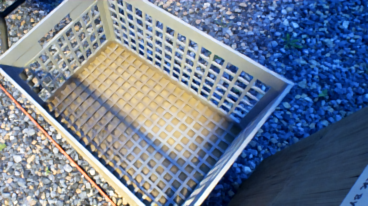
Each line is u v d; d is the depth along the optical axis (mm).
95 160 497
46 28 684
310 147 511
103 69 921
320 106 1071
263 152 1029
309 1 1273
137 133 809
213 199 995
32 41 675
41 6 1536
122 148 808
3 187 1127
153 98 848
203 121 804
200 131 782
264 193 550
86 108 869
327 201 312
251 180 747
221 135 778
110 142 821
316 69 1130
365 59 1116
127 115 843
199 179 738
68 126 853
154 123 813
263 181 627
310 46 1181
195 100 835
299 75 1137
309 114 1064
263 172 693
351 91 1073
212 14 1332
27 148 1186
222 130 784
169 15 609
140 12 1399
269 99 577
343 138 407
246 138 473
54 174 1124
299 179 439
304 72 1137
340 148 389
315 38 1197
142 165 767
